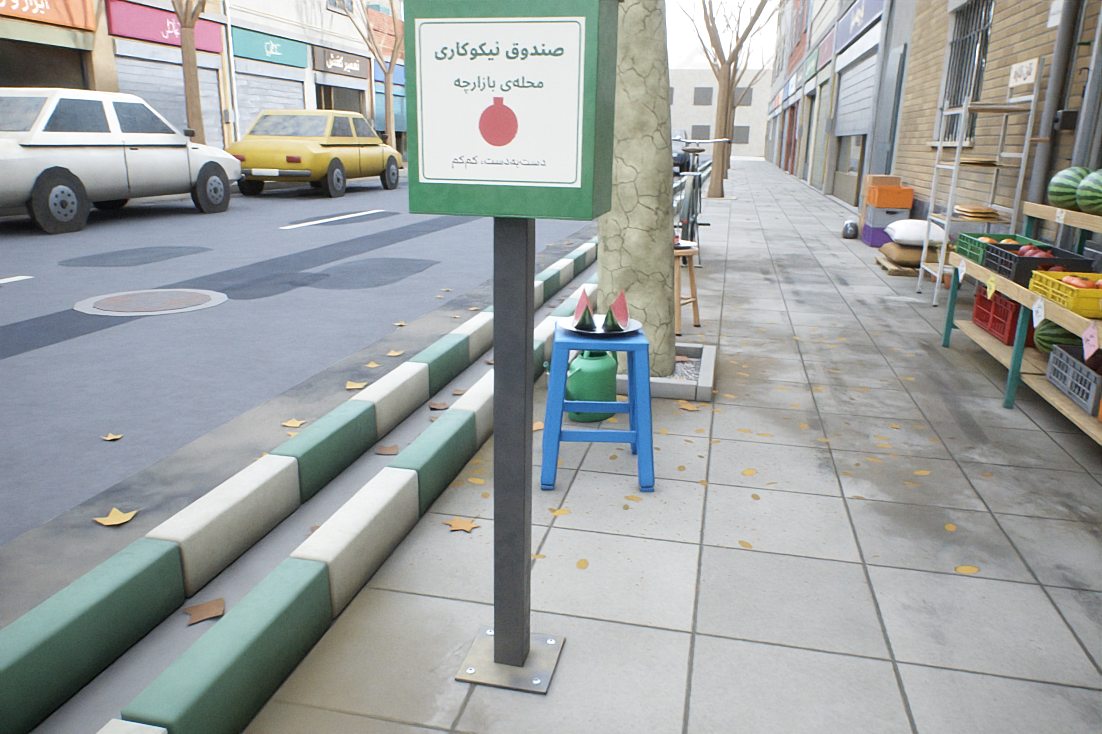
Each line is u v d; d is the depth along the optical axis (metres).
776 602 1.825
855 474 2.545
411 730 1.409
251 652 1.403
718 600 1.828
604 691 1.519
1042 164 4.742
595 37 1.166
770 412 3.117
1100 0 4.296
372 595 1.820
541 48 1.185
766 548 2.068
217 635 1.415
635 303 3.364
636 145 3.208
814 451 2.729
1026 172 5.182
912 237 6.397
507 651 1.567
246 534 1.987
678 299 4.294
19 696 1.355
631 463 2.596
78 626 1.472
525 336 1.386
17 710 1.353
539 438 2.797
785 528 2.178
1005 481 2.514
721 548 2.063
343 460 2.480
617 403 2.621
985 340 3.712
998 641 1.697
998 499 2.384
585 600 1.818
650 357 3.416
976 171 6.252
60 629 1.433
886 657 1.636
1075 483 2.510
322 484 2.358
